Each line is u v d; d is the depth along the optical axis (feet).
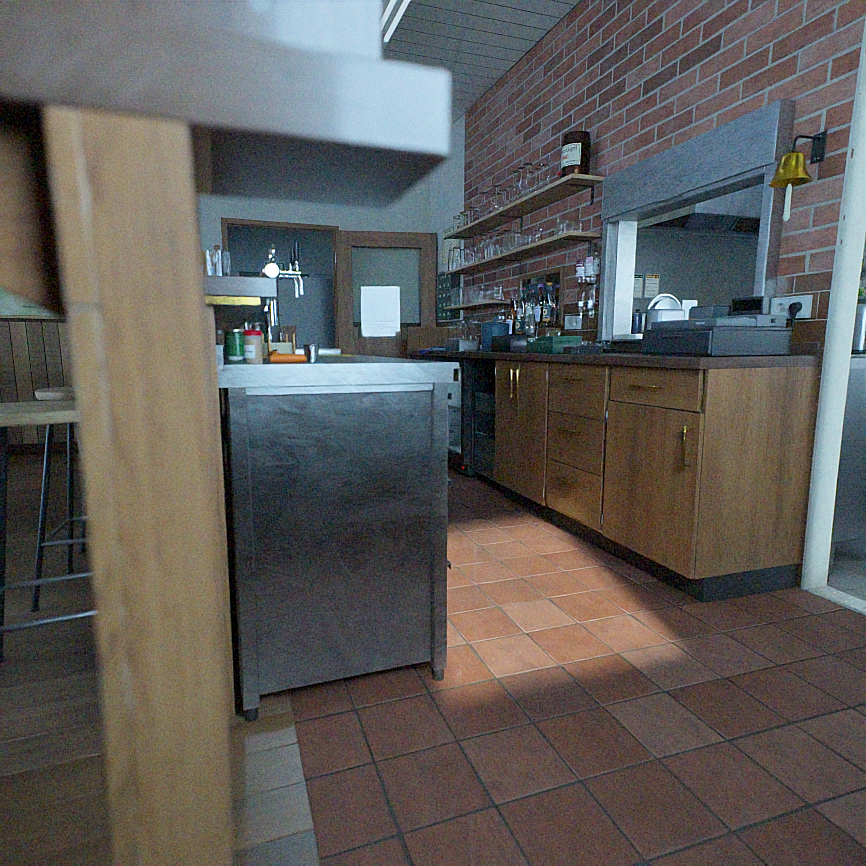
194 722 1.100
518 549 8.925
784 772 4.369
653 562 7.884
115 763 1.063
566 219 12.063
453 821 3.886
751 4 7.880
